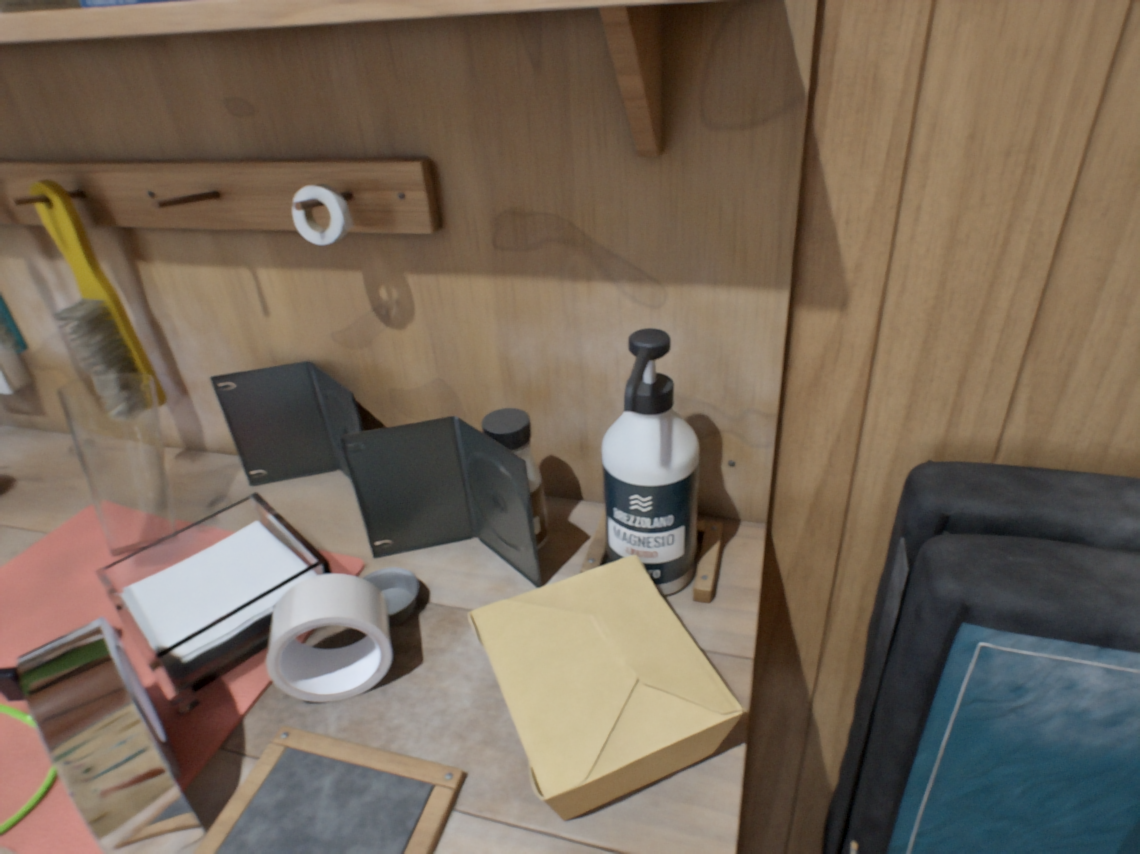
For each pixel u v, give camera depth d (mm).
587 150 588
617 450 591
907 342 613
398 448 669
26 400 968
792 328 635
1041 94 496
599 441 741
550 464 775
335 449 847
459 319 709
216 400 866
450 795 495
